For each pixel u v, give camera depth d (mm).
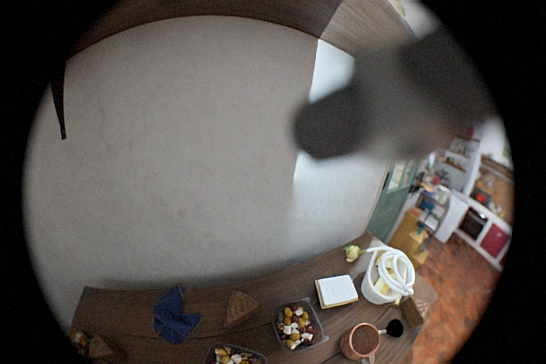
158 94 188
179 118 231
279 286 393
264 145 326
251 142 312
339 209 554
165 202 296
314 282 402
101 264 265
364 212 671
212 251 417
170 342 184
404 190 881
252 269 532
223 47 186
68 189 141
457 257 835
